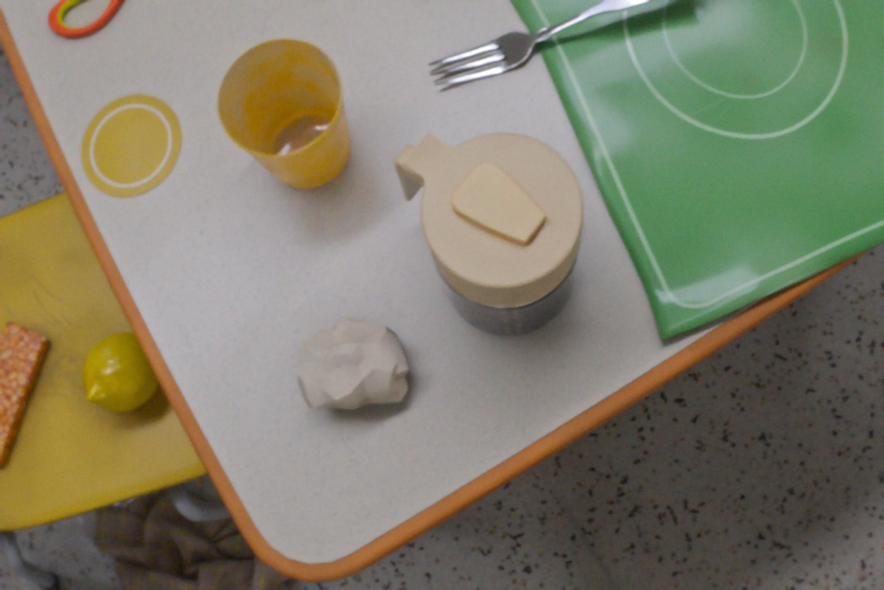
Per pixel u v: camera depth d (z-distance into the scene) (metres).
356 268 0.671
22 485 0.846
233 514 0.636
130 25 0.712
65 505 0.840
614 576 1.107
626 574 1.108
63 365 0.872
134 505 1.108
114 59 0.706
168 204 0.681
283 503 0.636
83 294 0.885
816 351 1.166
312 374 0.619
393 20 0.712
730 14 0.714
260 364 0.656
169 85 0.701
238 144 0.594
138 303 0.665
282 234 0.676
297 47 0.617
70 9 0.716
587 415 0.652
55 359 0.873
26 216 0.900
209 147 0.690
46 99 0.699
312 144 0.595
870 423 1.147
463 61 0.705
